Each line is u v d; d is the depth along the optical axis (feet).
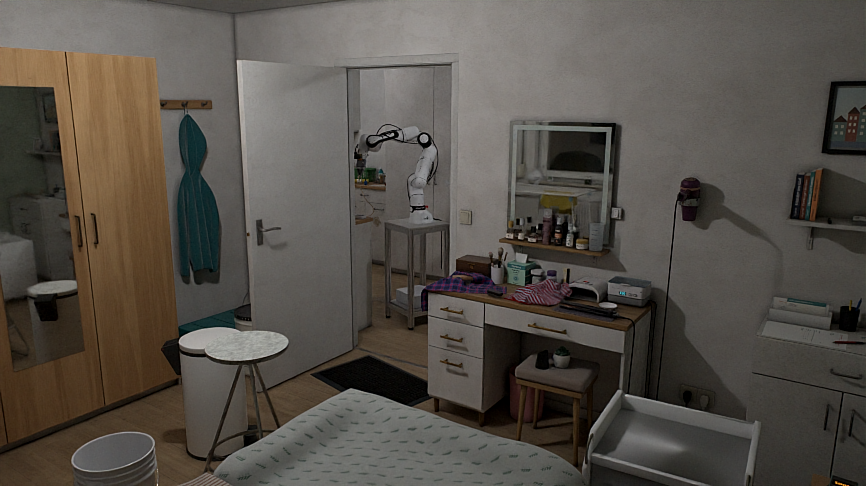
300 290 13.318
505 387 11.922
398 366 14.098
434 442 7.019
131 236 11.783
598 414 11.588
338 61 13.697
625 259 10.845
